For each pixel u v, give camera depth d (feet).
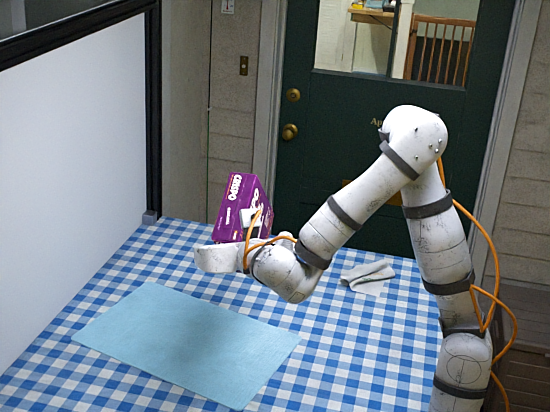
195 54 9.276
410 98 9.578
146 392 5.139
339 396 5.239
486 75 9.235
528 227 9.558
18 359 5.376
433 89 9.461
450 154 9.758
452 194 9.977
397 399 5.252
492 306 4.113
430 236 3.928
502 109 8.928
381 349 5.792
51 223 5.579
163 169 8.507
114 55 6.216
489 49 9.099
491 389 9.011
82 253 6.205
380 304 6.397
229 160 10.203
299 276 3.859
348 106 9.815
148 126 7.156
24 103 4.938
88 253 6.324
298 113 10.017
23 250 5.230
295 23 9.526
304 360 5.595
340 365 5.569
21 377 5.195
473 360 4.074
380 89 9.621
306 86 9.836
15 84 4.795
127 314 5.981
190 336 5.763
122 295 6.251
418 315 6.277
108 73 6.156
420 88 9.495
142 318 5.943
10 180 4.916
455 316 4.273
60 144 5.524
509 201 9.471
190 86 9.272
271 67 9.385
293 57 9.716
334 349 5.750
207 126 10.038
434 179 4.002
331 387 5.325
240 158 10.116
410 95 9.562
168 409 4.996
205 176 10.358
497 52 9.092
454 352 4.105
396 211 10.270
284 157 10.330
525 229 9.575
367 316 6.209
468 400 4.198
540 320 8.929
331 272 6.848
